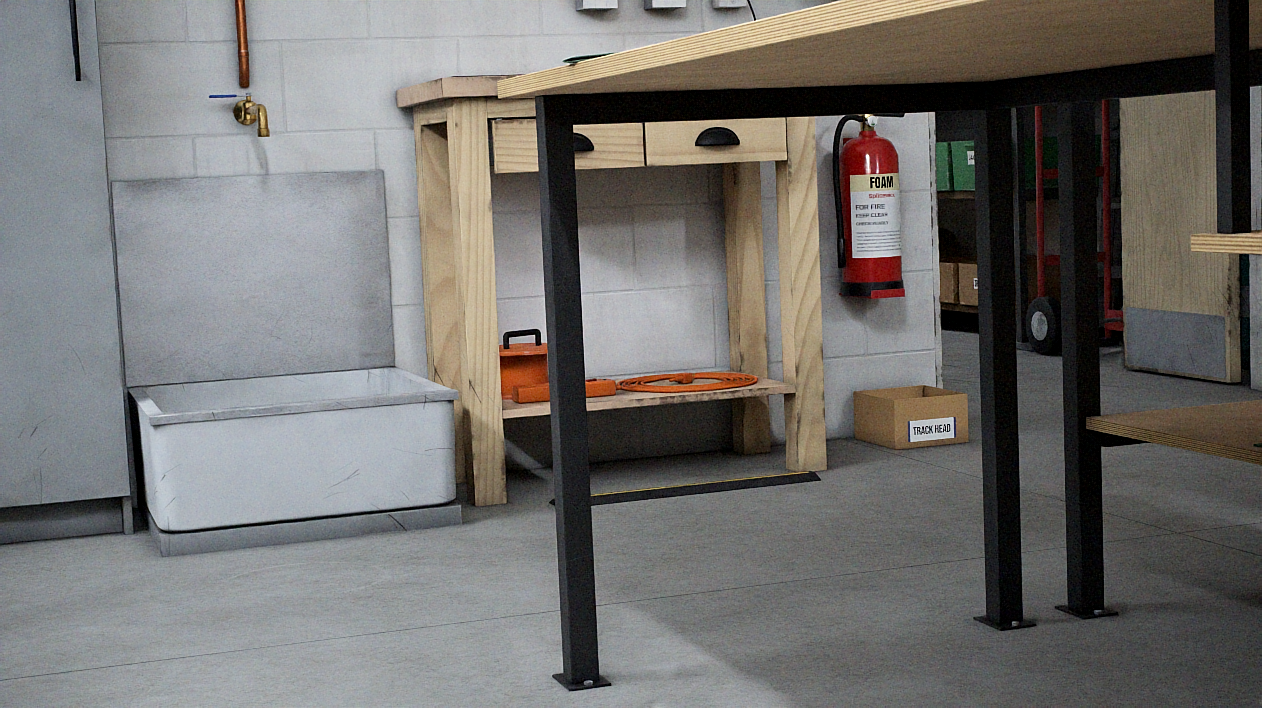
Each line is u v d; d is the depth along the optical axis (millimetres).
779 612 2854
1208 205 5325
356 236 4180
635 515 3713
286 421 3558
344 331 4189
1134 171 5655
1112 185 6744
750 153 4015
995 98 2613
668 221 4431
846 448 4458
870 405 4508
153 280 4041
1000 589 2698
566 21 4309
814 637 2694
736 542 3401
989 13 1374
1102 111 6435
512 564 3297
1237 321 5284
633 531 3549
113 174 4002
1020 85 2548
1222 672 2420
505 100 3844
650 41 4380
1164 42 1857
